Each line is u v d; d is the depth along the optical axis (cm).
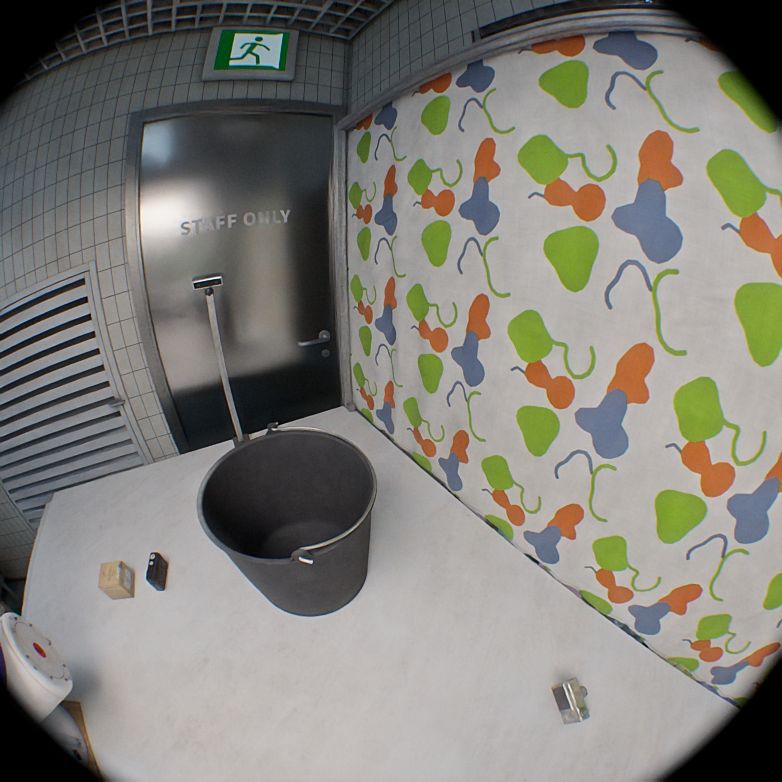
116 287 73.5
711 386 21.3
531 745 17.5
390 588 51.4
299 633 41.1
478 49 25.4
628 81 13.4
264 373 124.8
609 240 29.0
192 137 65.7
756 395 14.8
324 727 24.5
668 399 27.2
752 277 12.4
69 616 25.2
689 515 24.3
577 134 25.5
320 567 34.9
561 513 47.3
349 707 28.5
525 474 54.2
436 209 54.8
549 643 35.6
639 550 32.1
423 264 64.2
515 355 50.0
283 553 57.1
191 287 93.0
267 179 90.6
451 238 54.8
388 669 35.5
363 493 51.9
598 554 40.1
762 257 10.0
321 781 14.4
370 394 102.5
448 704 28.4
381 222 72.0
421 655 37.8
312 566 33.9
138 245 72.6
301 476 60.1
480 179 43.4
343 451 53.8
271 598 40.8
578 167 28.3
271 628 41.2
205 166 74.9
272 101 72.1
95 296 69.0
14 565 51.2
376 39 57.5
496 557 56.5
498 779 12.7
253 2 28.8
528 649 35.7
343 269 92.6
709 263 17.5
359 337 99.9
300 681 32.2
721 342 19.0
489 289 50.4
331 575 37.6
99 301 70.7
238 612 43.0
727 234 13.8
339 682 32.8
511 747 18.2
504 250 44.8
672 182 17.5
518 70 25.4
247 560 30.3
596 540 40.0
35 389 60.5
